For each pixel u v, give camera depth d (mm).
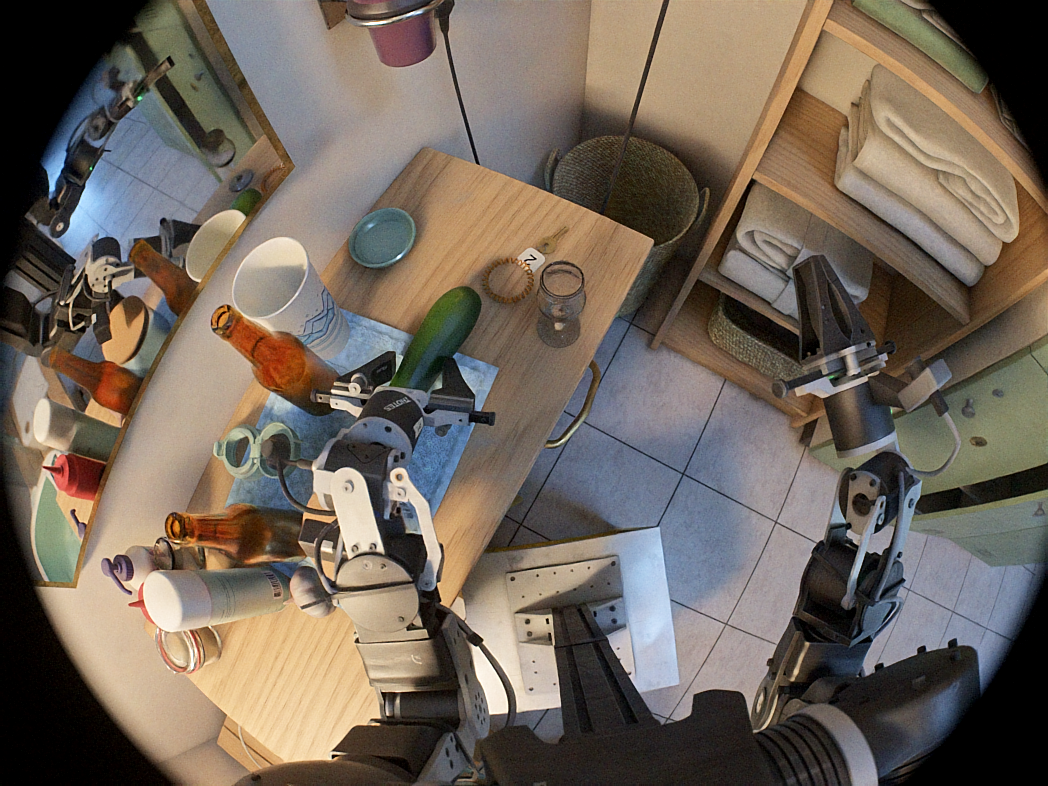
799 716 176
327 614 447
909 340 828
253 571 440
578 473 1358
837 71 651
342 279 599
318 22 350
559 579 827
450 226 617
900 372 847
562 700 331
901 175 534
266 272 464
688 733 186
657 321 1483
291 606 482
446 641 344
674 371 1438
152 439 419
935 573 1210
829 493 1319
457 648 351
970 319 601
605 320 577
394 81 518
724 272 978
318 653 466
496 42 655
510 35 675
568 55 911
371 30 338
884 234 644
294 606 482
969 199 475
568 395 552
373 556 321
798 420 1332
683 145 1129
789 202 843
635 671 781
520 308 582
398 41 350
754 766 134
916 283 635
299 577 442
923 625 1156
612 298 585
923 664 161
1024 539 805
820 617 331
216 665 452
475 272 597
